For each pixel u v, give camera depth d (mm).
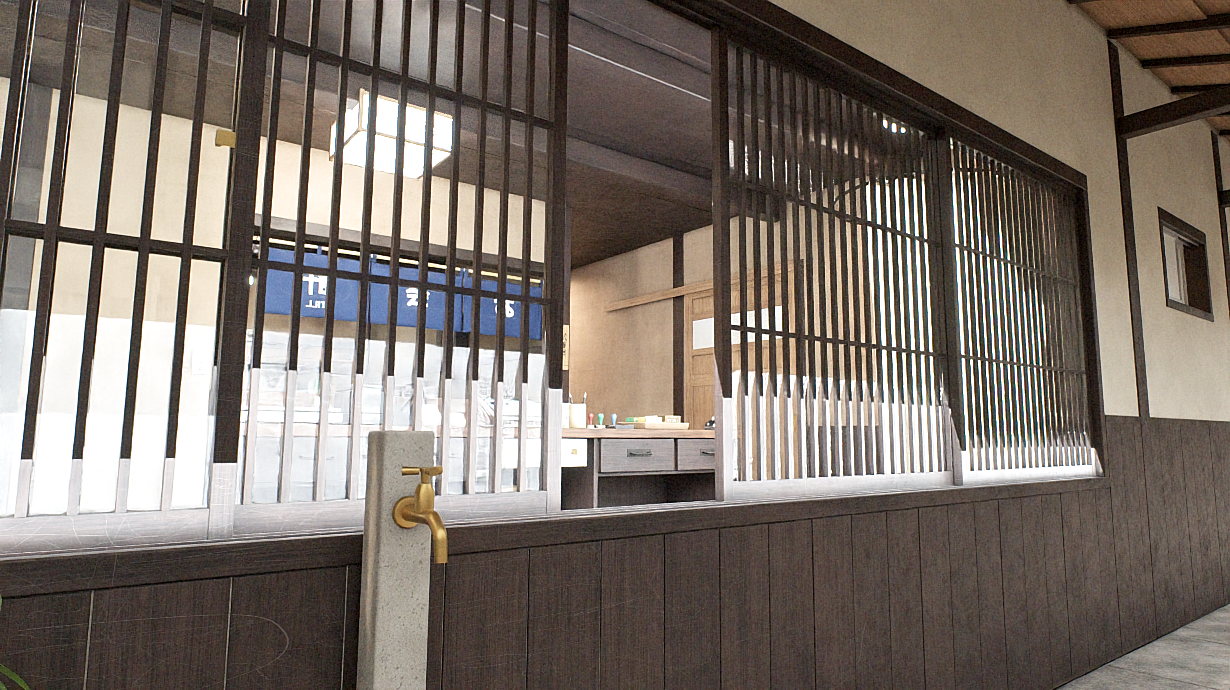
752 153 1871
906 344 2223
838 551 1809
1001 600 2284
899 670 1920
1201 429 3700
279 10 1174
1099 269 3058
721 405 1706
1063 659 2509
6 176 916
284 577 1040
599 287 6615
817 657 1724
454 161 1340
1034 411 2628
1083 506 2726
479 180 1368
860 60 2080
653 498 3668
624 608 1398
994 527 2299
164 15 1042
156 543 976
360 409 1193
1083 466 2833
